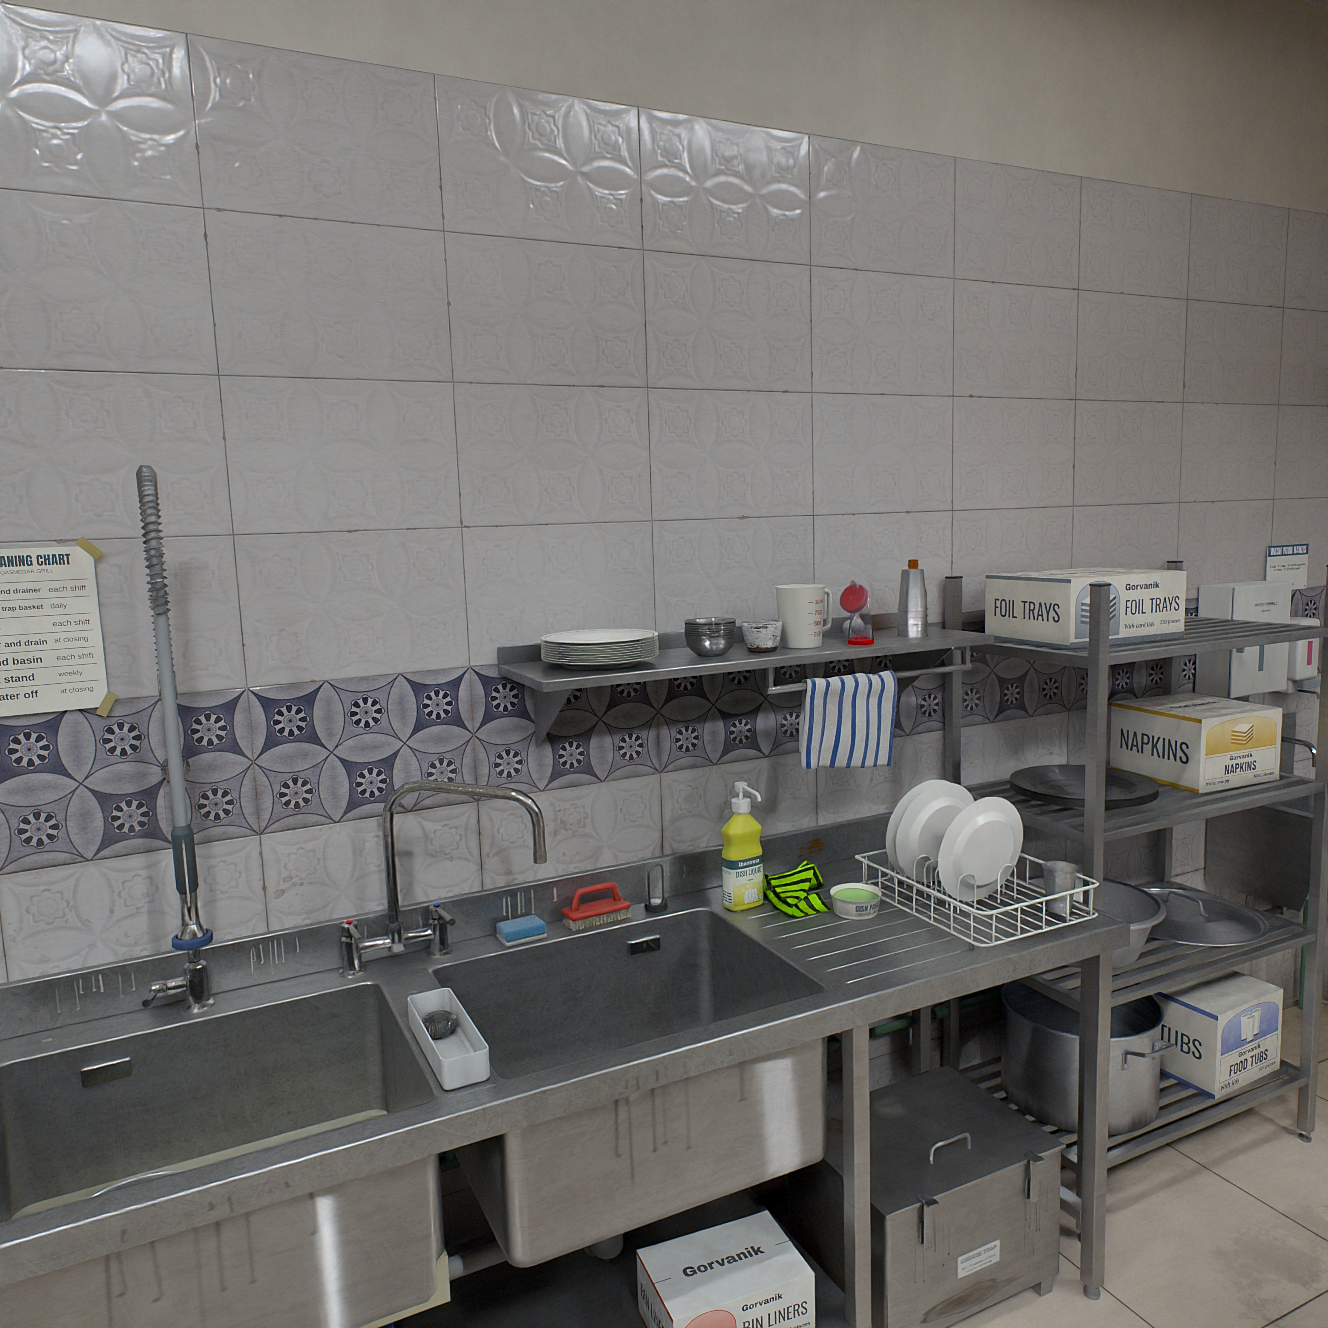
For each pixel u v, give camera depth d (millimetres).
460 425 2154
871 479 2635
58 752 1894
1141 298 2987
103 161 1826
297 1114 2031
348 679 2109
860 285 2556
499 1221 1764
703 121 2322
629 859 2444
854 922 2282
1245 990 2882
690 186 2326
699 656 2265
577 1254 2270
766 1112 1922
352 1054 2067
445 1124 1577
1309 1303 2331
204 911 2036
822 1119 1985
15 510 1824
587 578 2318
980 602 2843
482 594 2215
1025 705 2960
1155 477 3094
